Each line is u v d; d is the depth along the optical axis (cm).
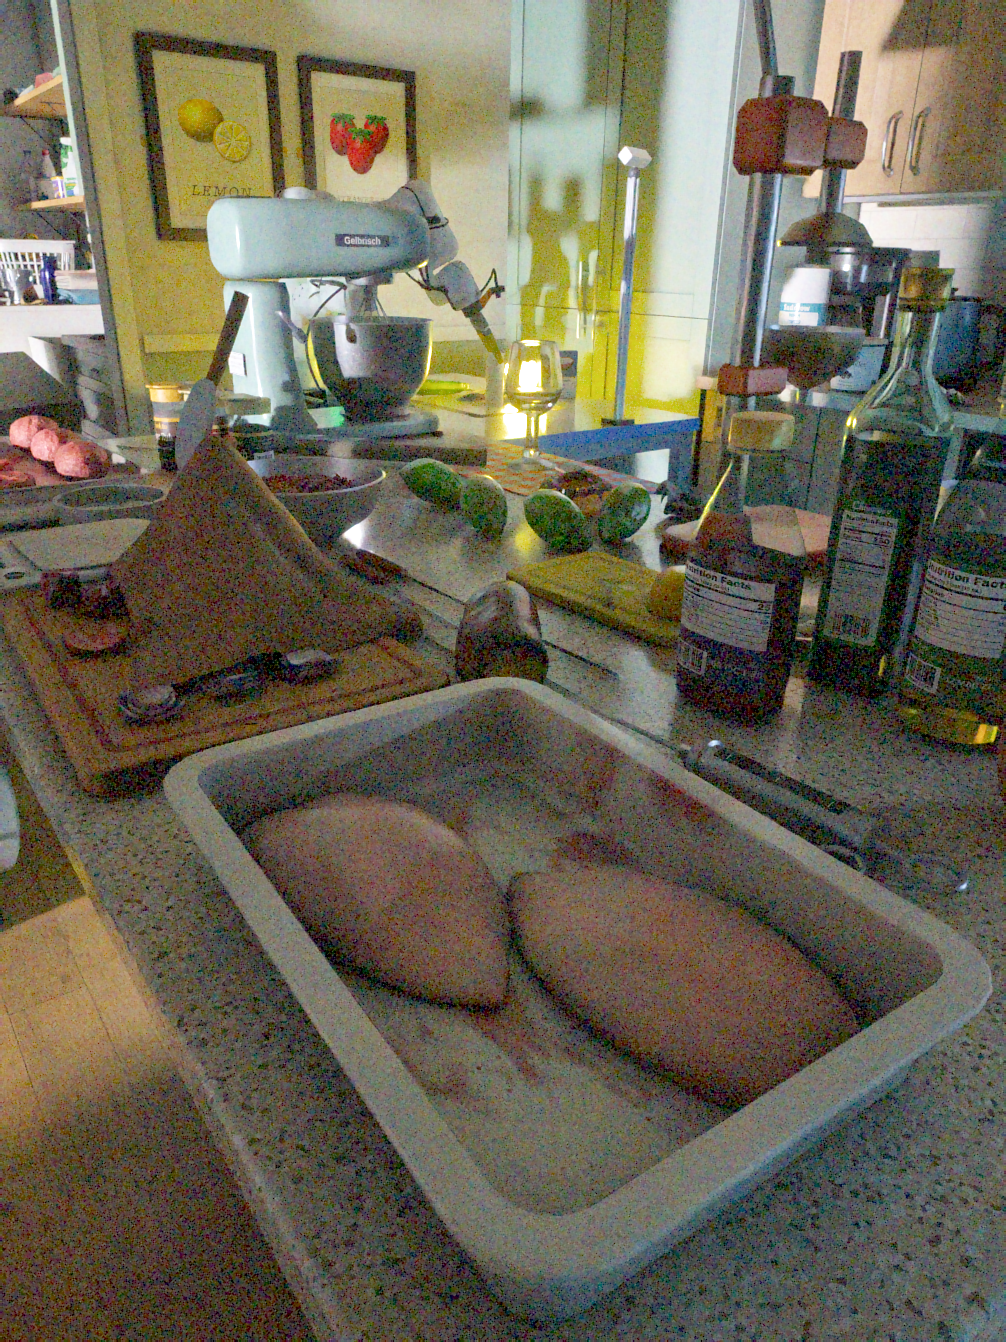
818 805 50.6
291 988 33.6
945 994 33.5
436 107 340.9
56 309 418.9
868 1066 30.5
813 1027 35.8
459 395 273.9
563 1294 26.9
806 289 236.7
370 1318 28.3
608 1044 37.7
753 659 62.7
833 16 240.4
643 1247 25.0
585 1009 37.9
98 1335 114.4
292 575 72.2
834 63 243.0
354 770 52.7
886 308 255.1
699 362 265.0
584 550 102.3
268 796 50.2
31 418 142.4
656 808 47.9
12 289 452.5
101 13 273.2
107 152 284.3
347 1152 33.5
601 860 49.2
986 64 214.4
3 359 368.2
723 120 240.9
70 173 449.4
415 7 324.7
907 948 36.9
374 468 108.6
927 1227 31.3
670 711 66.8
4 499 116.3
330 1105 35.4
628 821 49.8
